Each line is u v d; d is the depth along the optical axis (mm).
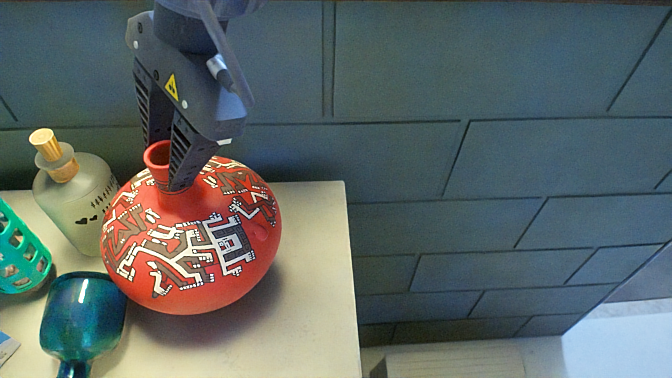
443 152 696
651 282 1616
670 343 1482
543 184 787
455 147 695
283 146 656
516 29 531
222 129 319
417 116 635
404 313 1221
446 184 767
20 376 484
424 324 1298
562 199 830
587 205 853
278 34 509
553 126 670
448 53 549
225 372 501
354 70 557
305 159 683
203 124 316
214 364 505
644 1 461
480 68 571
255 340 524
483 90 601
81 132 604
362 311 1187
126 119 597
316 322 541
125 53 513
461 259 991
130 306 541
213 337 524
